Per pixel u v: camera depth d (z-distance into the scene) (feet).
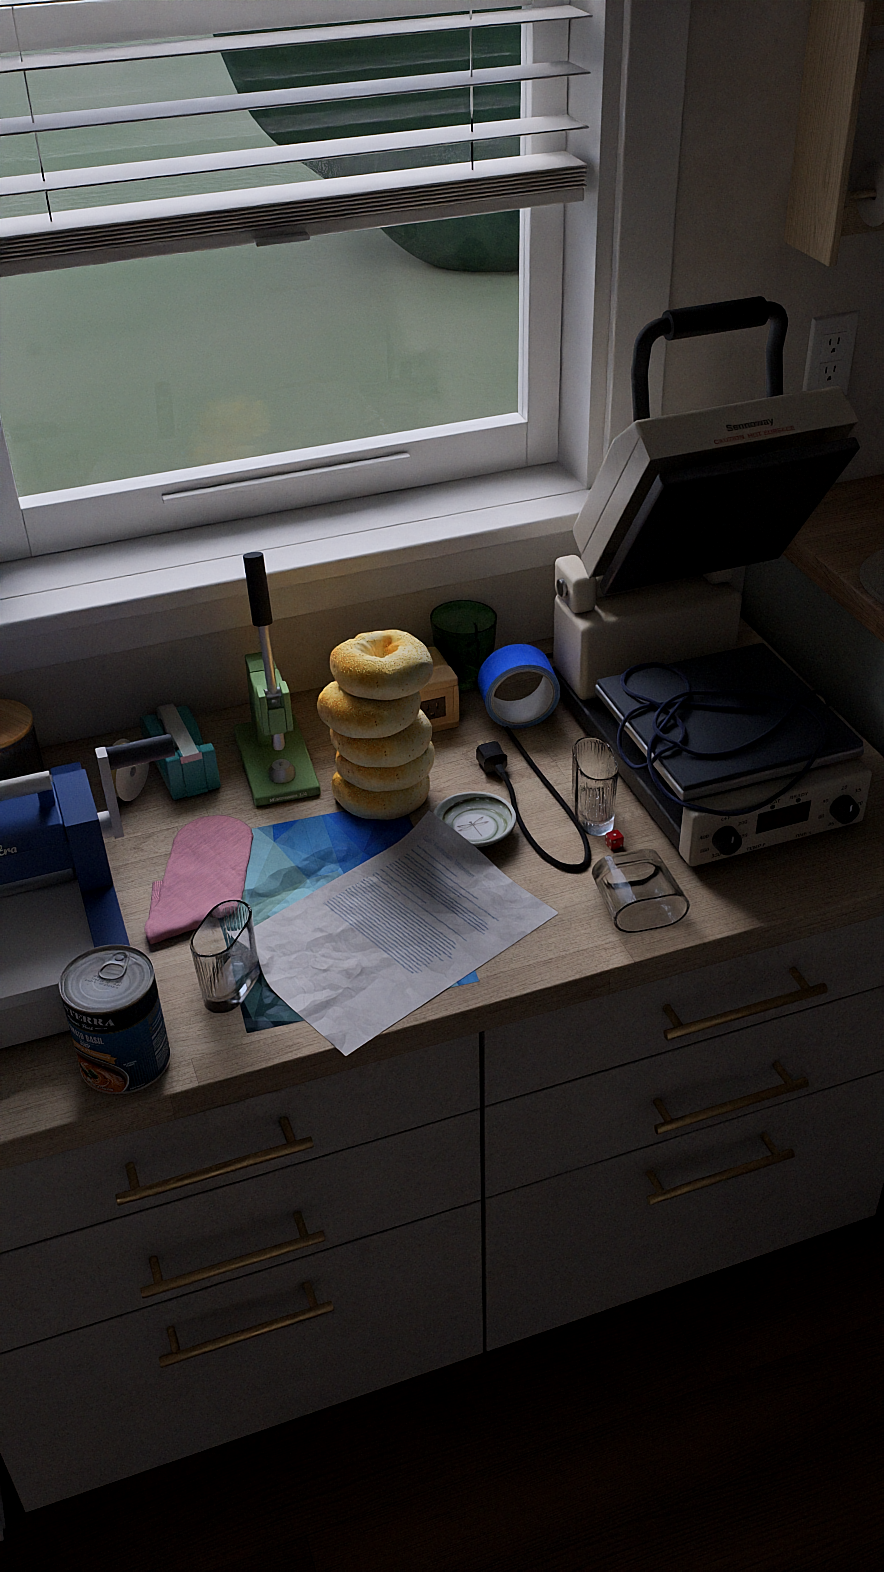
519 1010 4.870
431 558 6.081
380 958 4.975
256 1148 4.960
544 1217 5.819
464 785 5.736
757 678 5.661
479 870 5.308
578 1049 5.265
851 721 6.184
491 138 5.213
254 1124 4.885
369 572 6.014
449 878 5.294
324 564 5.745
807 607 6.311
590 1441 6.183
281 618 5.996
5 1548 5.871
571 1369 6.446
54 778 5.006
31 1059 4.646
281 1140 4.981
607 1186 5.848
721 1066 5.641
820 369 6.246
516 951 4.995
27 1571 5.799
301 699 6.233
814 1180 6.395
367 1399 6.352
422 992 4.845
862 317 6.190
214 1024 4.752
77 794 4.932
